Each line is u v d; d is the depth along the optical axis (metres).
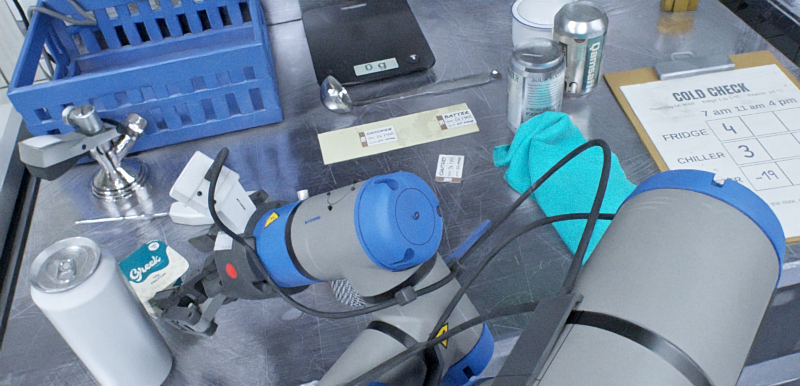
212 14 1.000
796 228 0.684
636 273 0.266
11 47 1.042
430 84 0.925
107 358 0.560
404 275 0.437
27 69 0.821
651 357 0.239
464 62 0.955
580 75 0.837
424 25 1.036
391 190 0.415
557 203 0.720
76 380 0.637
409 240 0.417
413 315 0.446
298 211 0.468
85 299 0.512
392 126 0.864
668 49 0.934
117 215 0.794
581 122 0.839
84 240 0.540
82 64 1.000
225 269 0.512
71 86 0.779
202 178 0.476
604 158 0.347
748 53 0.904
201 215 0.758
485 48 0.976
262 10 1.006
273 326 0.661
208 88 0.822
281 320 0.665
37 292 0.512
